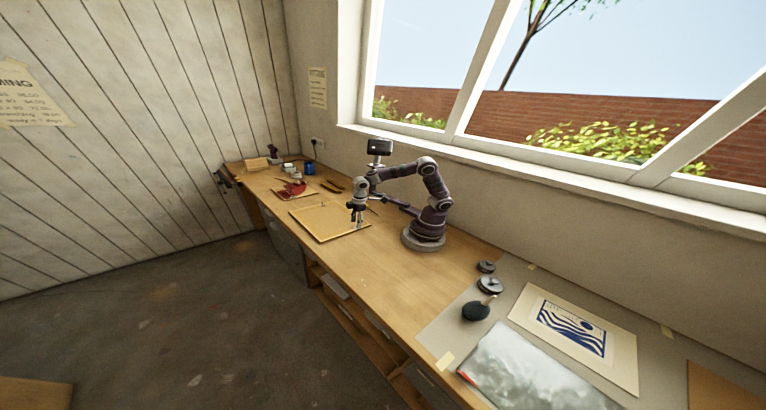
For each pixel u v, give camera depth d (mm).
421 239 769
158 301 1326
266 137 1561
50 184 1072
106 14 867
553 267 734
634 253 567
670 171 546
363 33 1025
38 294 1309
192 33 1035
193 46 1064
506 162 739
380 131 1150
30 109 901
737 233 424
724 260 466
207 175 1486
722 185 501
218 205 1674
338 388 1004
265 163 1426
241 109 1356
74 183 1121
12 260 1167
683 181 538
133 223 1402
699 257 490
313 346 1160
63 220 1188
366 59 1078
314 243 786
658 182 568
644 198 517
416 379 649
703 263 489
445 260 756
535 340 520
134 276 1476
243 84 1281
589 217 603
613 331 554
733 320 494
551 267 739
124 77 997
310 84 1299
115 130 1088
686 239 492
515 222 762
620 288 623
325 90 1218
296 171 1337
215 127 1335
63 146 1019
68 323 1172
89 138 1052
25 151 963
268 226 1475
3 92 841
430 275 686
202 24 1036
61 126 978
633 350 513
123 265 1534
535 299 628
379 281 649
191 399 932
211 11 1027
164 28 976
